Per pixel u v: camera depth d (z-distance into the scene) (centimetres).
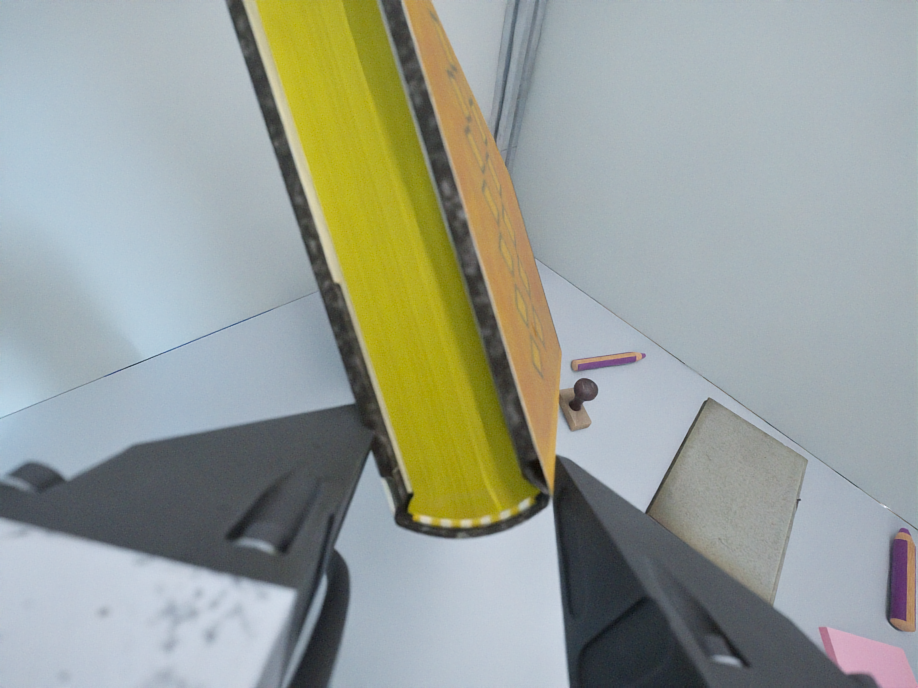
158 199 38.6
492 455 8.0
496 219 11.5
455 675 31.9
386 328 8.3
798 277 42.9
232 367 49.4
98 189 35.0
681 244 51.2
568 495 9.5
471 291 7.3
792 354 47.0
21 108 28.9
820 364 45.2
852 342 41.9
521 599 36.1
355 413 8.9
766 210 42.4
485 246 8.1
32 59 27.8
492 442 7.9
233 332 53.2
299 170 8.0
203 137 37.8
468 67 52.8
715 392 56.0
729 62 39.0
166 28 31.3
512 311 9.3
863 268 38.4
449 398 8.1
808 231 40.4
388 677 31.4
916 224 34.3
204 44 33.5
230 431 6.4
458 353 7.9
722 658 5.0
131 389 45.8
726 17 37.6
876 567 41.8
